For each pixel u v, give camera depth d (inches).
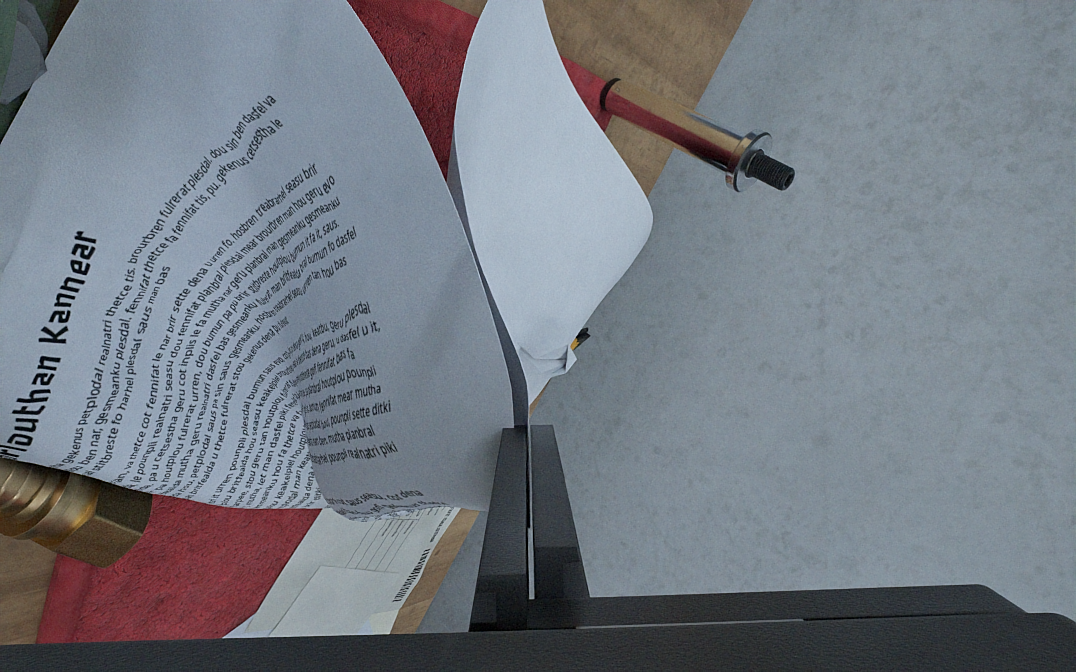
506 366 5.82
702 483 17.98
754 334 17.40
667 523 18.44
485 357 5.90
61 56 6.27
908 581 15.50
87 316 7.65
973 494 14.91
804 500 16.68
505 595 2.95
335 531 14.14
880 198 16.00
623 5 12.36
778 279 17.14
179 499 10.87
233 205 7.52
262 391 9.60
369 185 6.23
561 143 8.70
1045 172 14.40
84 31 6.19
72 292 7.48
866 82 16.21
